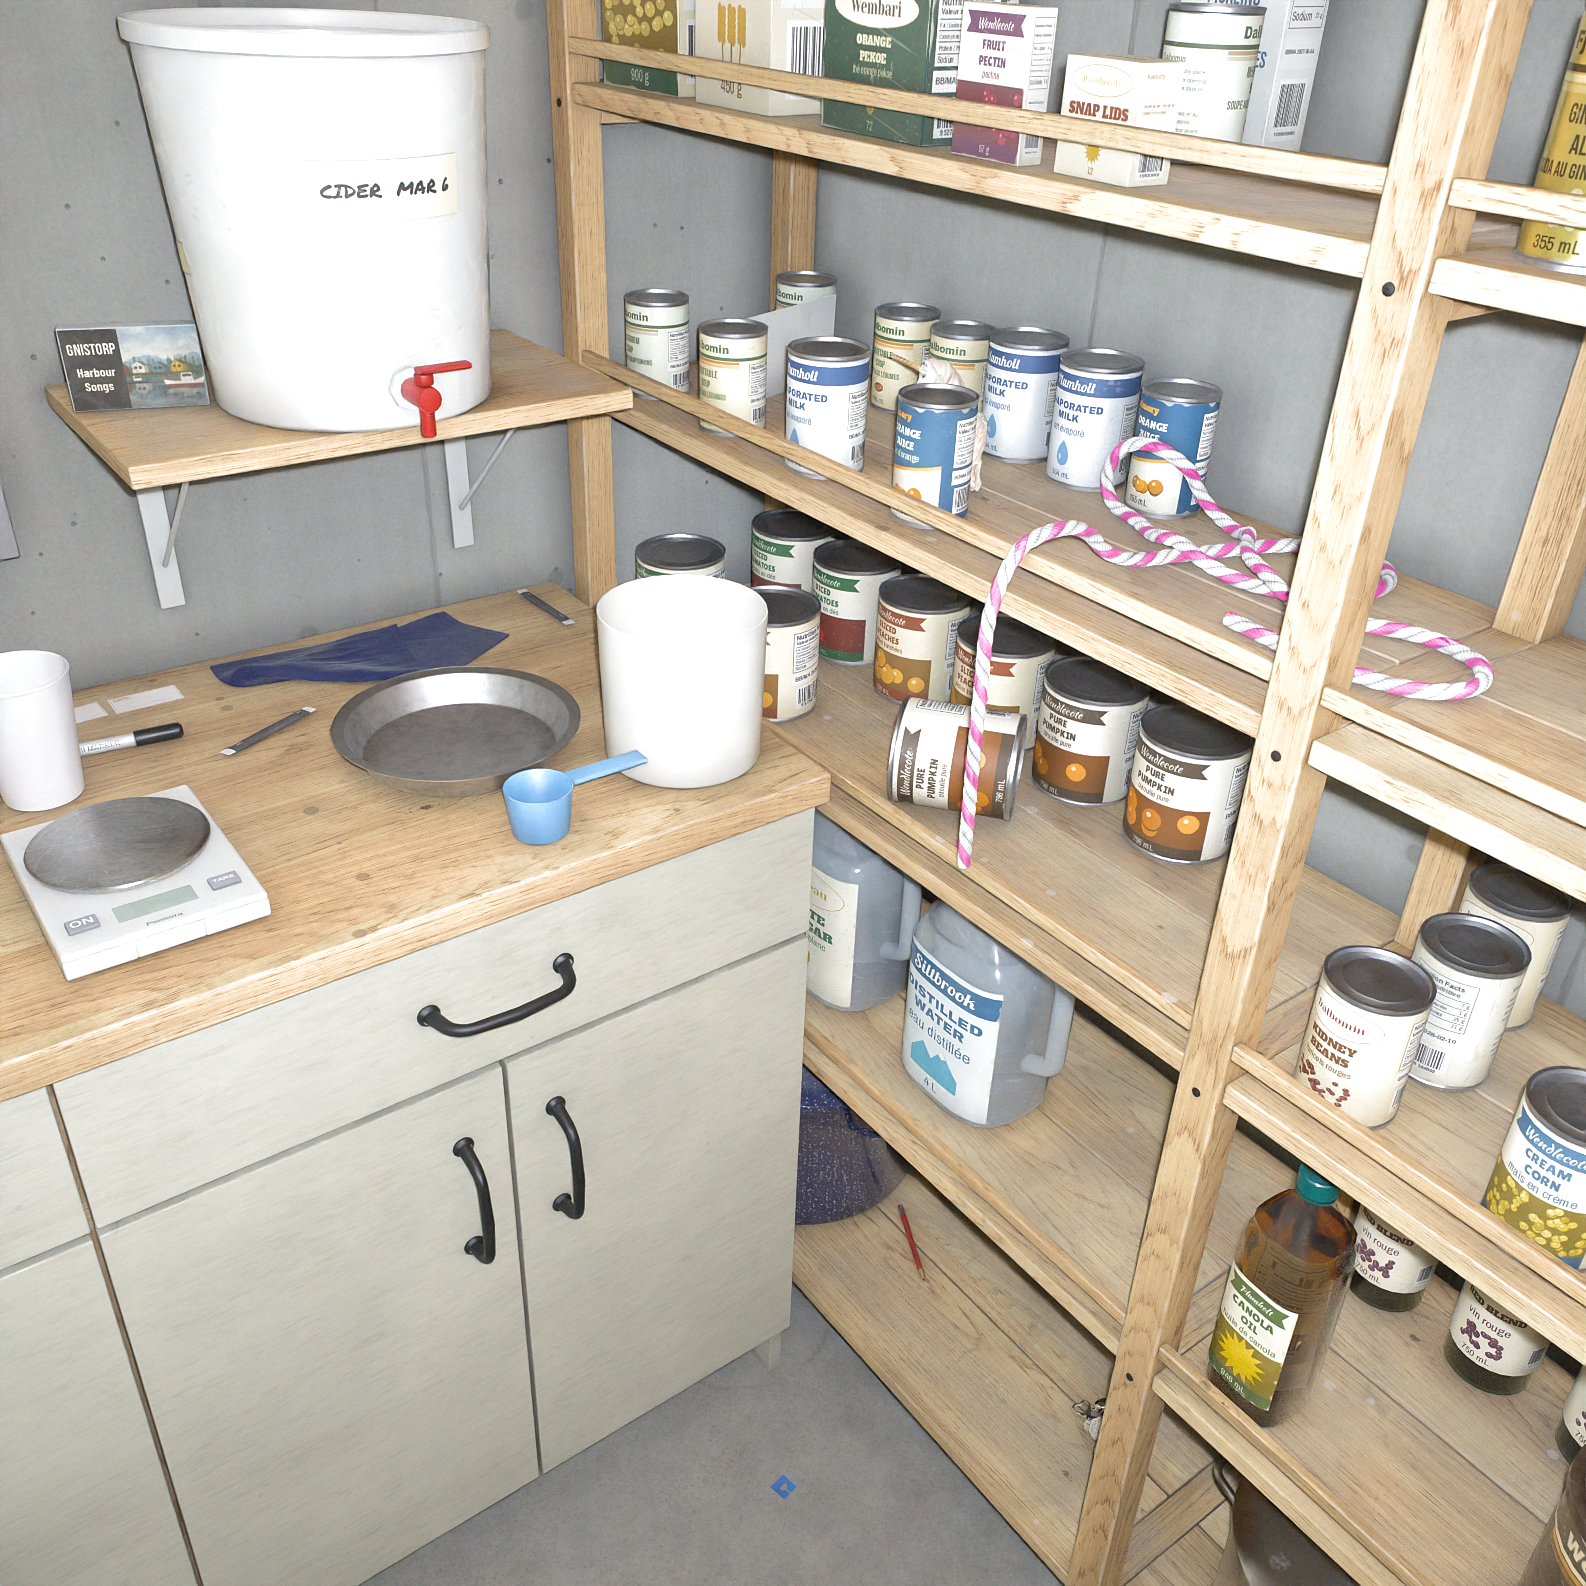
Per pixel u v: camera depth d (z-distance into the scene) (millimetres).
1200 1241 1207
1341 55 1126
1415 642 1076
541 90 1474
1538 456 1091
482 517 1645
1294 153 836
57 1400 1166
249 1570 1392
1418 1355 1304
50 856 1145
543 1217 1424
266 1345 1277
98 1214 1112
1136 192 953
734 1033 1478
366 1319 1338
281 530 1511
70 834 1173
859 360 1309
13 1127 1037
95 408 1252
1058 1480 1579
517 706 1447
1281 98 1114
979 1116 1514
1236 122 1065
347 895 1168
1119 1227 1419
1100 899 1305
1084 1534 1431
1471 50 740
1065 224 1390
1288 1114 1074
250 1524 1364
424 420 1209
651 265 1634
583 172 1484
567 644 1584
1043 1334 1742
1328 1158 1038
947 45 1082
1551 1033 1166
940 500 1239
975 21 1032
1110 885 1324
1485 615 1129
